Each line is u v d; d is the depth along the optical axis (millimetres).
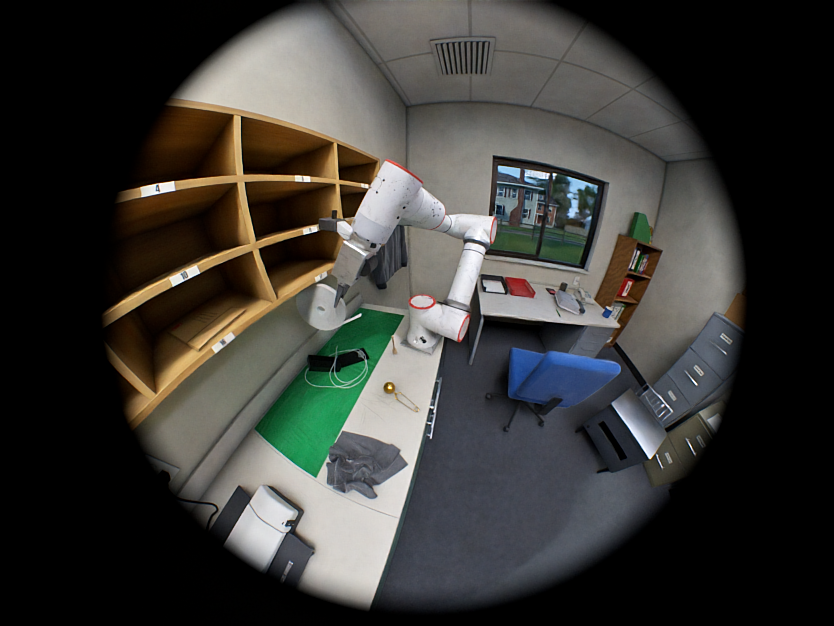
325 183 316
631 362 1197
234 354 323
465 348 1871
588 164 977
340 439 370
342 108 511
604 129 704
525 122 981
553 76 429
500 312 1259
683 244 562
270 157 258
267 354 448
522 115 949
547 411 719
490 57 431
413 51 441
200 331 142
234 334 169
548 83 513
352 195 587
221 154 112
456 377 1526
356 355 678
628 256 1063
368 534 156
